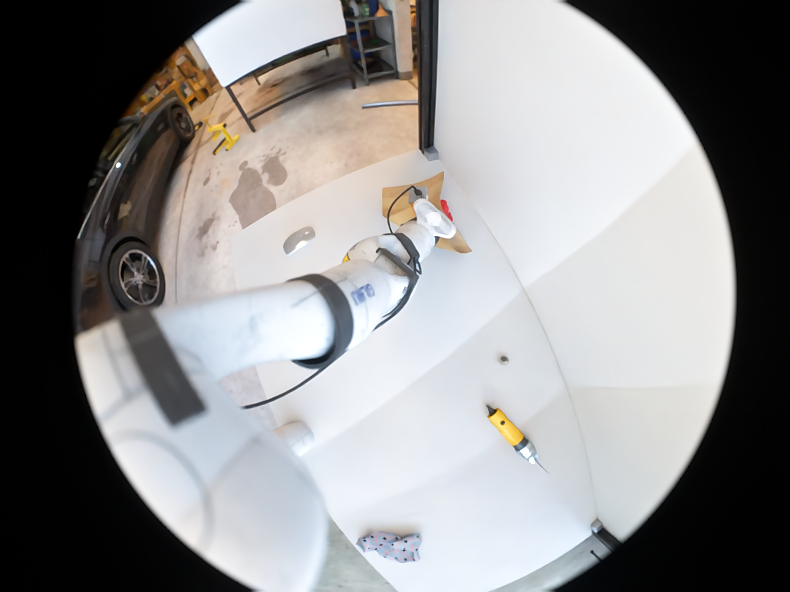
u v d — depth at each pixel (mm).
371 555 439
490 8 175
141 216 1272
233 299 98
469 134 522
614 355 343
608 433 380
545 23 134
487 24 212
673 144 101
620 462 320
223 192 1760
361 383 601
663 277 192
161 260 1645
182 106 1778
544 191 392
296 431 508
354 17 1241
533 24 149
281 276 686
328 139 1806
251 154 1864
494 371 591
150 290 1413
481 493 499
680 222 137
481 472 519
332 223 721
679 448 149
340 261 687
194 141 2200
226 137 1829
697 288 133
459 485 512
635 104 118
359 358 617
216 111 2400
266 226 737
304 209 742
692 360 147
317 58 2531
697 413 127
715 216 85
